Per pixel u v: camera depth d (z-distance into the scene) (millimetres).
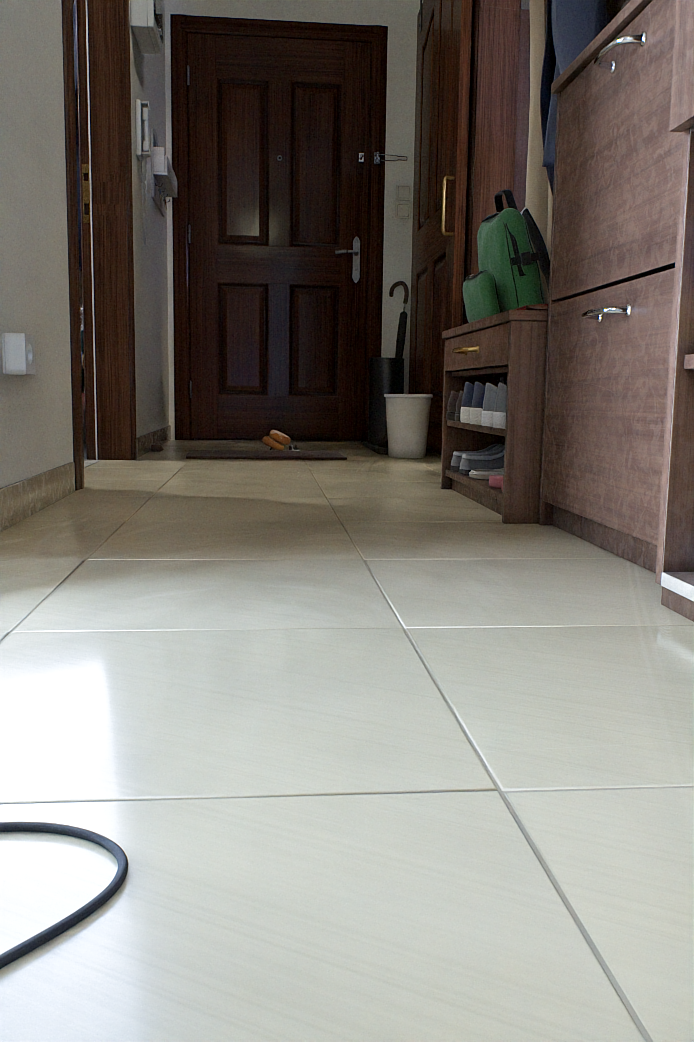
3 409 1819
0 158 1795
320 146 4924
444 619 1142
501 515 2132
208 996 426
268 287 4999
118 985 432
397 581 1368
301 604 1212
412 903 506
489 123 3690
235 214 4930
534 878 534
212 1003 421
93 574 1385
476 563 1524
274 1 4817
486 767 697
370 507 2242
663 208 1374
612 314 1573
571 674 927
